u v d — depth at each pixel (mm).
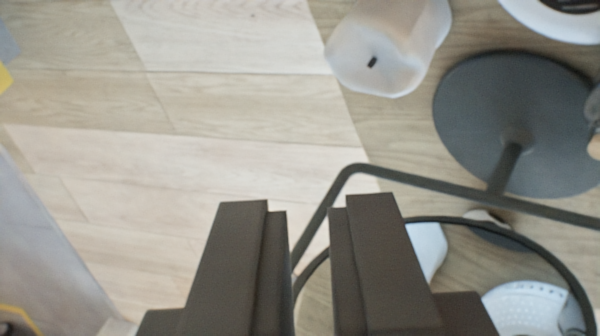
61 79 2365
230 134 2204
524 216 800
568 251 806
